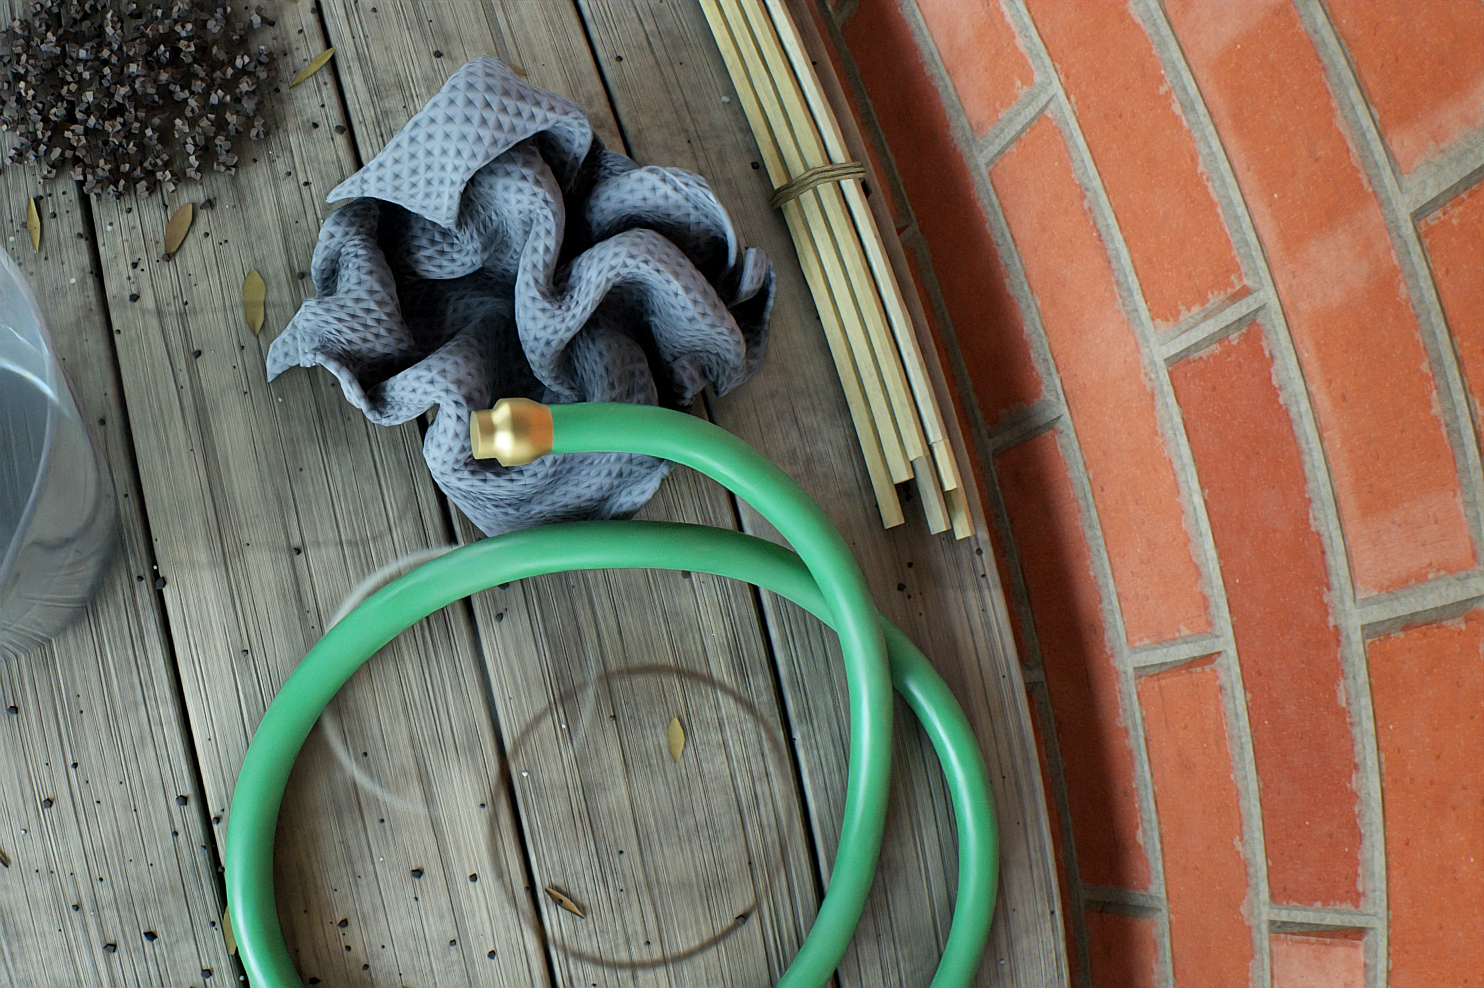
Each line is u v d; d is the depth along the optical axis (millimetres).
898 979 374
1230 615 340
